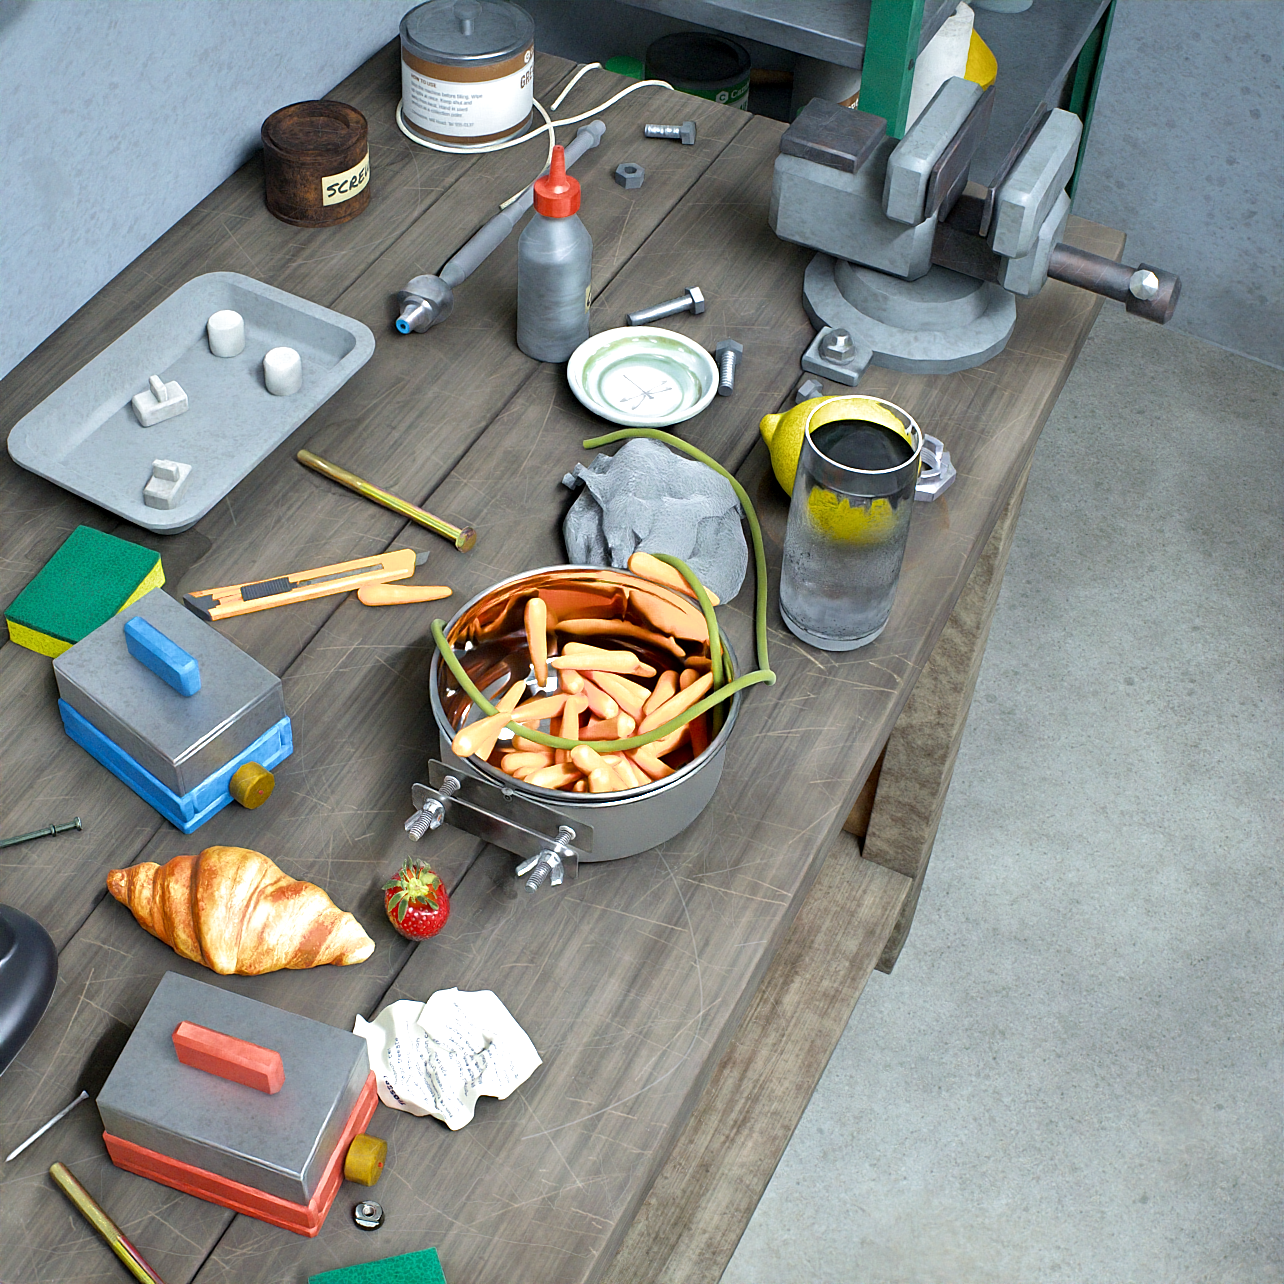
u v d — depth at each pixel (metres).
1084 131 2.580
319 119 1.353
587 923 0.960
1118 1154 1.883
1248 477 2.607
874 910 1.871
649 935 0.957
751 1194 1.655
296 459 1.183
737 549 1.113
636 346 1.252
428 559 1.129
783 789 1.024
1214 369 2.770
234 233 1.344
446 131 1.417
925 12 1.562
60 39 1.153
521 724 1.045
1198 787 2.219
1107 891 2.110
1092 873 2.127
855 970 1.822
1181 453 2.633
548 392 1.237
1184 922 2.085
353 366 1.199
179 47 1.278
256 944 0.909
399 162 1.414
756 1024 1.776
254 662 0.989
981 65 2.178
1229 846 2.161
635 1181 0.863
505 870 0.979
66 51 1.164
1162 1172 1.869
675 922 0.963
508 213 1.338
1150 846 2.156
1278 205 2.608
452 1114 0.877
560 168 1.169
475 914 0.960
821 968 1.822
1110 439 2.643
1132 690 2.320
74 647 0.990
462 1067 0.885
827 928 1.854
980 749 2.244
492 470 1.184
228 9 1.315
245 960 0.911
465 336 1.273
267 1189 0.814
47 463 1.126
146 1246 0.825
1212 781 2.227
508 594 1.030
